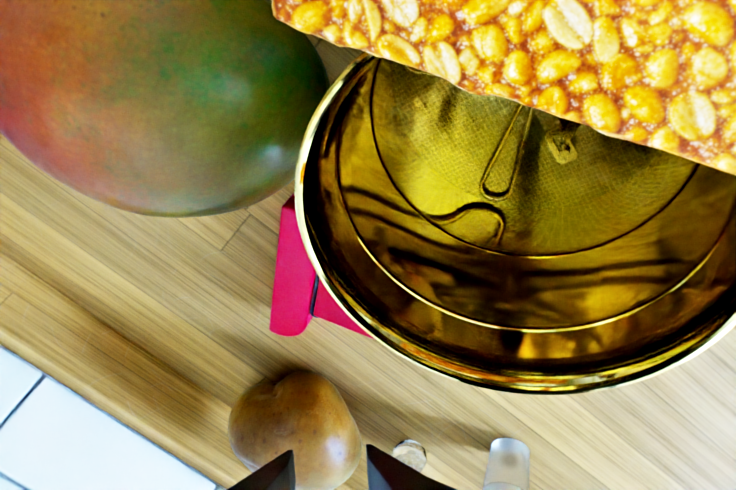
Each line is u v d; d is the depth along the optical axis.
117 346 0.446
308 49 0.212
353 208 0.213
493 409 0.385
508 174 0.271
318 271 0.192
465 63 0.121
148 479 0.424
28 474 0.382
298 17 0.126
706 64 0.109
